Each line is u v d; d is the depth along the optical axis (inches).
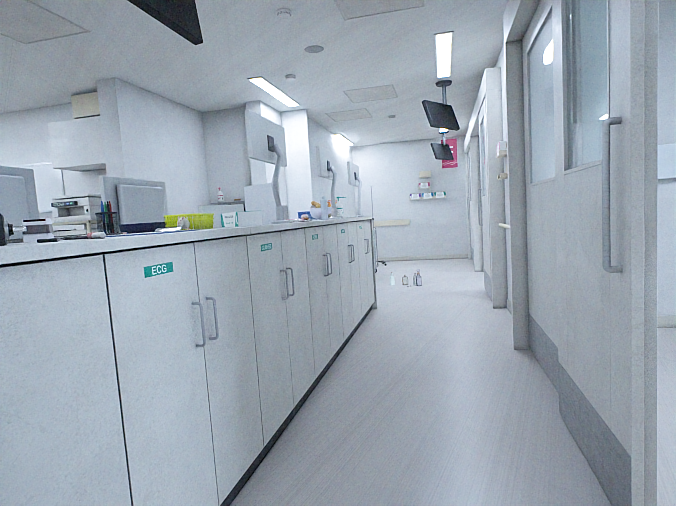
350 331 142.96
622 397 54.23
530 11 101.26
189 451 53.19
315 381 109.02
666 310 138.85
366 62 173.24
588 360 66.95
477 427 83.72
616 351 55.55
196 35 82.31
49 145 206.42
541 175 104.44
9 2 111.95
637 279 50.08
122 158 174.58
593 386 65.11
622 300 52.96
